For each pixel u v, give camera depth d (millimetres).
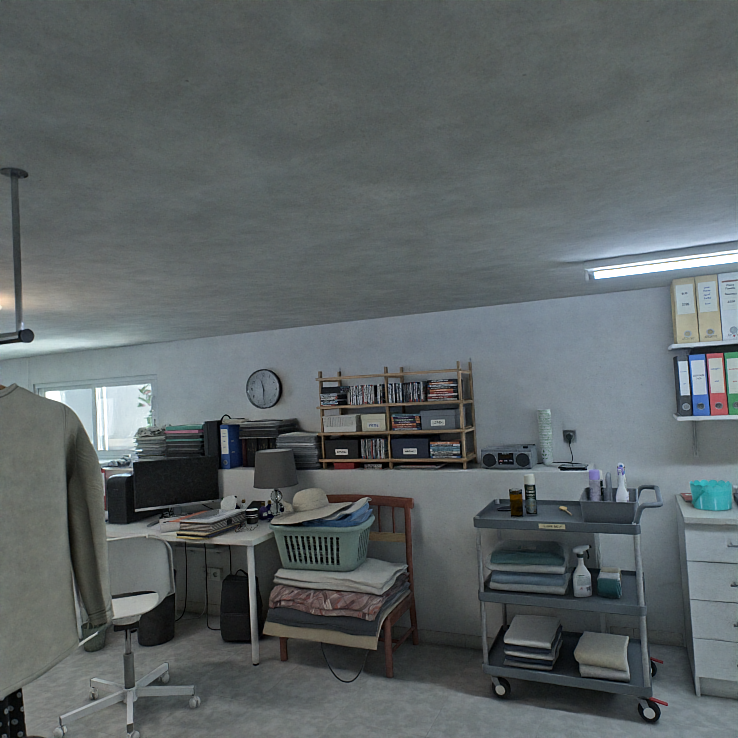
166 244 1882
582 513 2794
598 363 3533
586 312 3565
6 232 1661
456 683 3062
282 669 3328
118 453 5147
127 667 2946
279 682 3179
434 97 1025
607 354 3513
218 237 1835
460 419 3550
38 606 1329
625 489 2768
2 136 1079
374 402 3781
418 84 978
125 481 4009
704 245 2346
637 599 2755
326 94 994
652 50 915
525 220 1838
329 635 3142
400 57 895
